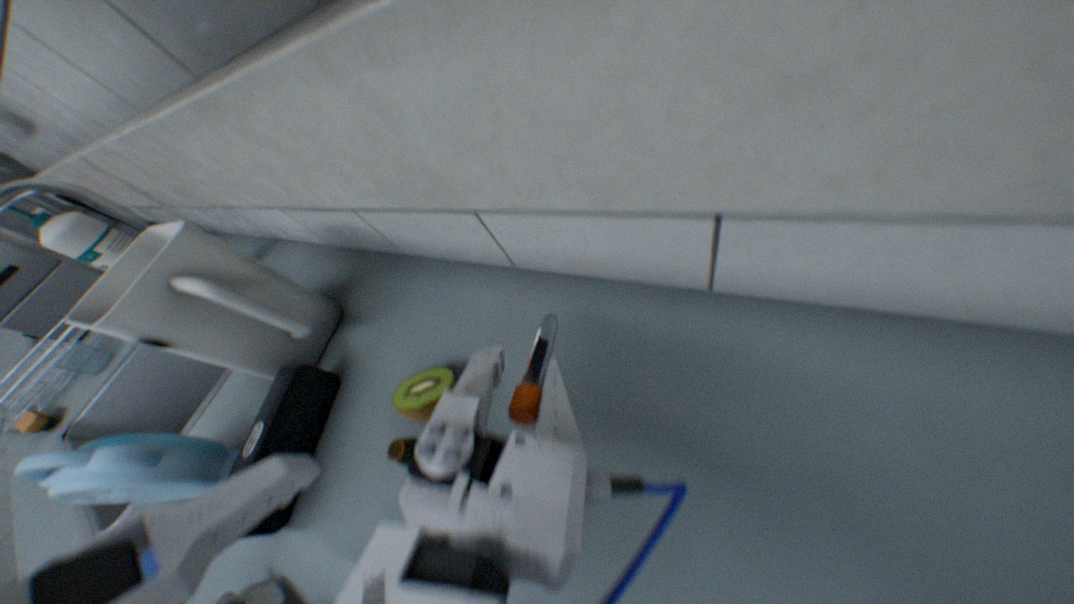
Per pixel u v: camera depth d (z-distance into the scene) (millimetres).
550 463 125
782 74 91
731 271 245
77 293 853
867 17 76
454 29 114
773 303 253
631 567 120
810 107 96
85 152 455
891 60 81
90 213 1391
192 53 250
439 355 360
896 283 198
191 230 323
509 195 186
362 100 162
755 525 198
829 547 182
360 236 481
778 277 232
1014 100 79
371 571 105
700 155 122
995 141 87
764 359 238
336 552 297
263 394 451
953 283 184
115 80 333
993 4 68
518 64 117
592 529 229
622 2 90
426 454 121
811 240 193
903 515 177
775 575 185
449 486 120
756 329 249
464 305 382
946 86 81
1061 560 152
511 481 119
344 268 525
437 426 131
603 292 317
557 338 313
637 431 248
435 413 137
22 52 354
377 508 302
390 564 105
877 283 204
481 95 134
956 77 79
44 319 817
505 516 111
